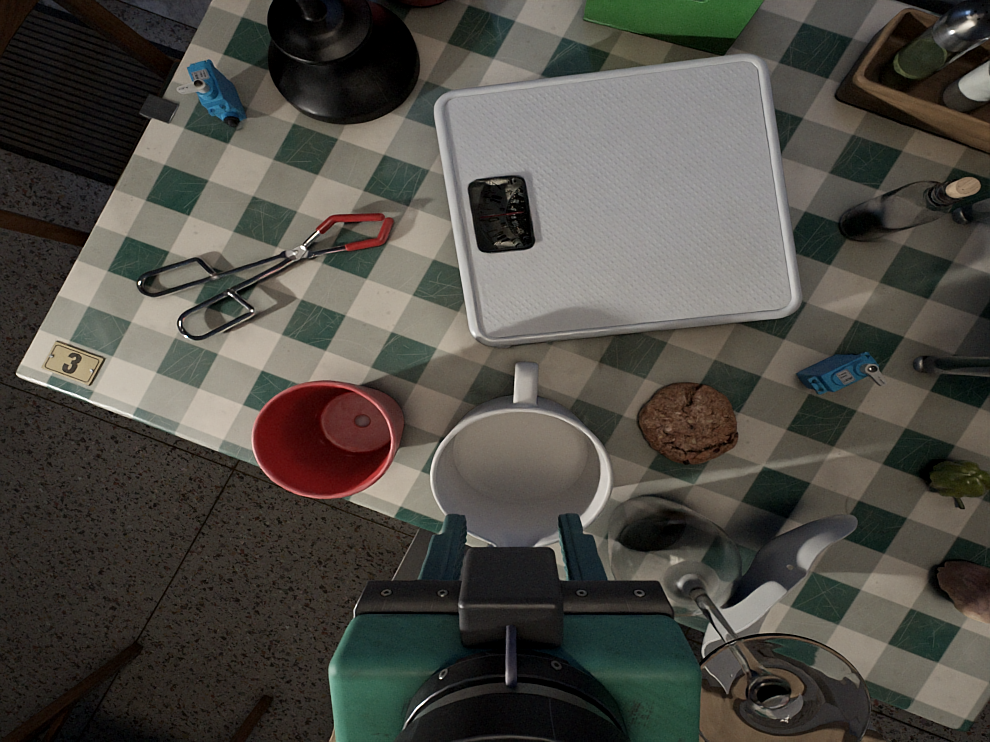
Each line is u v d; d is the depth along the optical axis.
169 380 0.468
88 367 0.470
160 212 0.463
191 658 1.271
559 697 0.132
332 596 1.249
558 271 0.406
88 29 1.219
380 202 0.453
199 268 0.463
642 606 0.176
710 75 0.395
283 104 0.454
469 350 0.454
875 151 0.433
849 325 0.439
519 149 0.404
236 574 1.258
